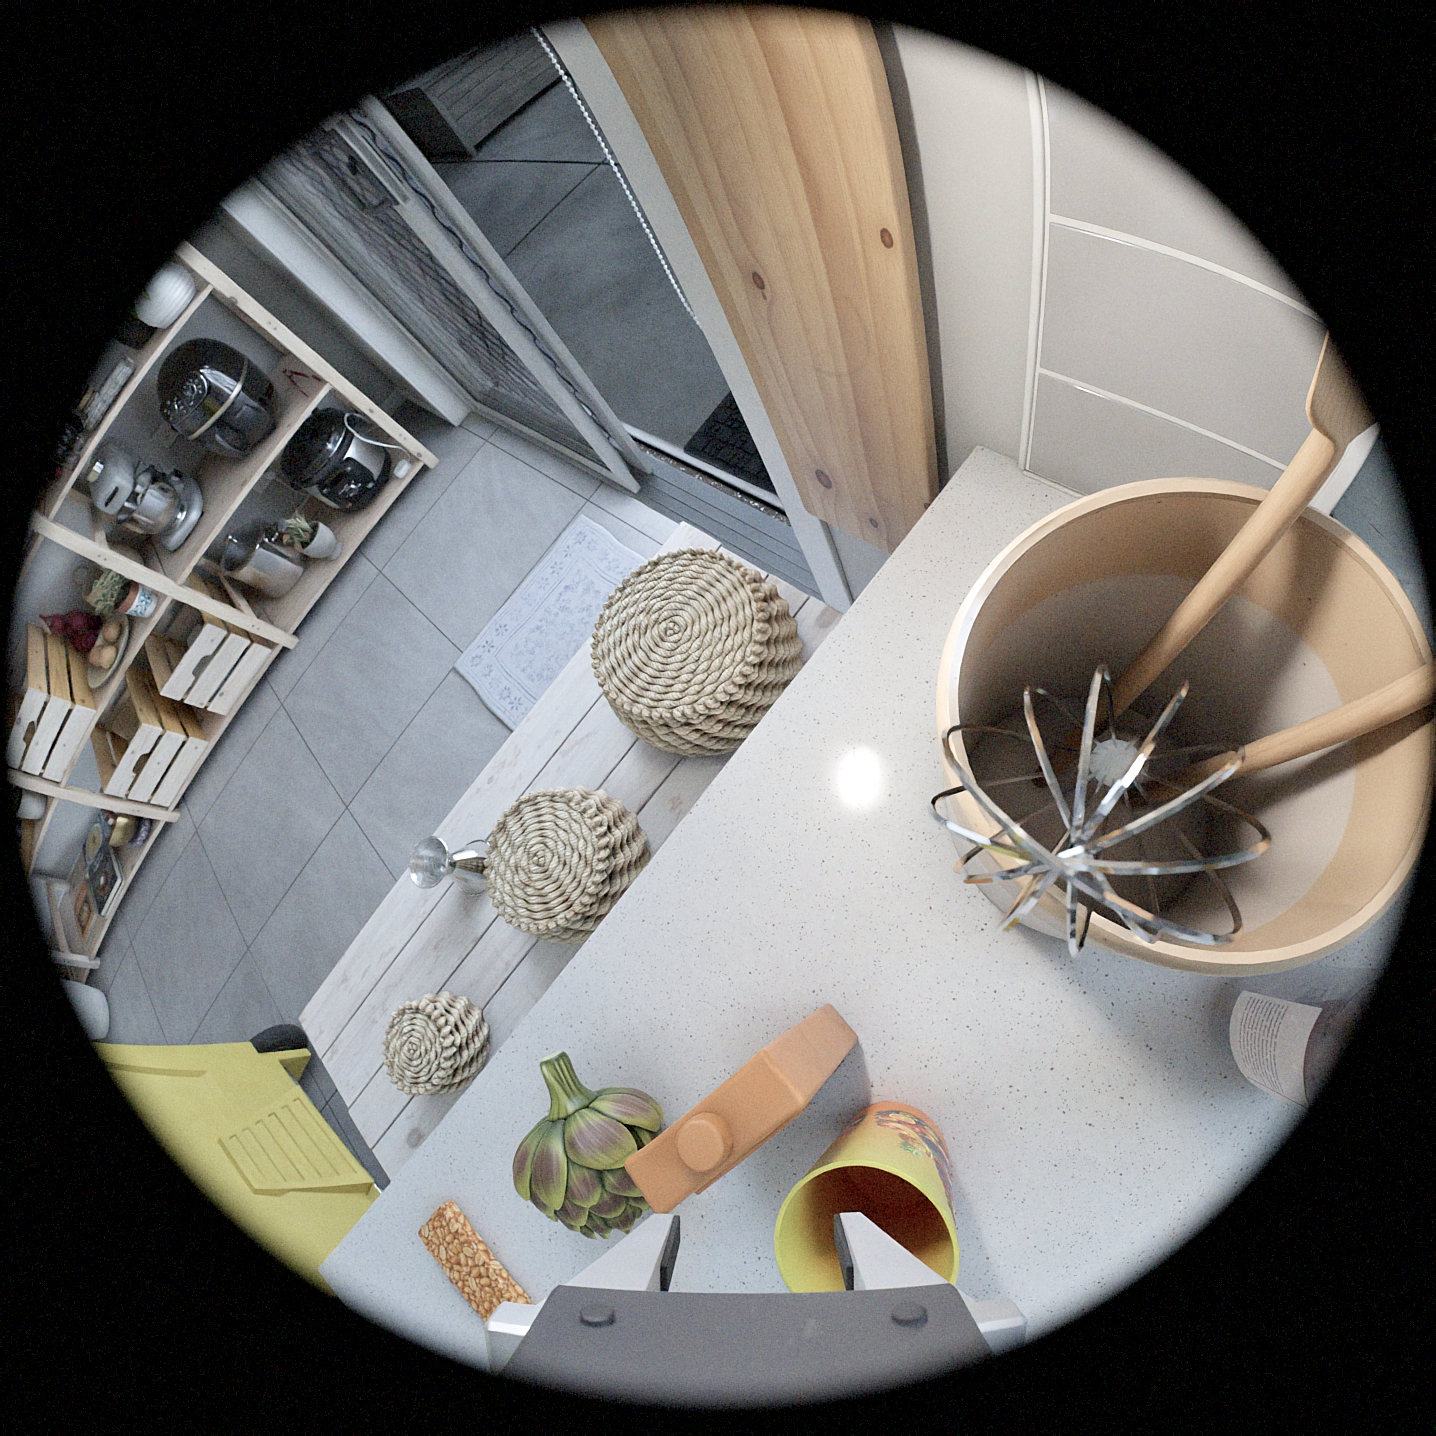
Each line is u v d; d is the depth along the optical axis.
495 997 0.622
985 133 0.253
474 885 0.655
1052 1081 0.333
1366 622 0.173
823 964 0.399
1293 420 0.263
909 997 0.375
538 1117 0.431
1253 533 0.176
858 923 0.400
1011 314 0.346
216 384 1.582
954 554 0.455
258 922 1.813
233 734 2.150
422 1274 0.419
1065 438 0.395
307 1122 1.252
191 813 2.114
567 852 0.540
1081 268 0.280
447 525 2.050
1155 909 0.136
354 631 2.057
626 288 2.137
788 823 0.436
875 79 0.235
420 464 2.147
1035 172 0.248
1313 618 0.199
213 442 1.695
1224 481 0.182
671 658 0.541
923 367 0.405
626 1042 0.427
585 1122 0.344
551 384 1.391
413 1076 0.557
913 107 0.263
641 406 1.899
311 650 2.117
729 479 1.685
